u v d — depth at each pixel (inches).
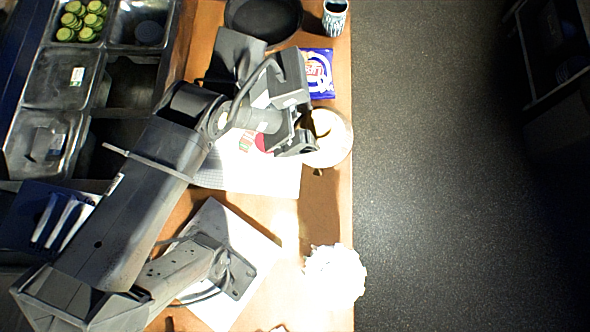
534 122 65.09
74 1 33.00
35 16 17.93
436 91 72.32
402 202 64.43
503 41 76.49
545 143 61.80
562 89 58.33
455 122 69.90
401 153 67.70
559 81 62.74
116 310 11.02
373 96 71.98
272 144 19.07
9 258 28.16
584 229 62.62
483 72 73.83
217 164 30.79
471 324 57.46
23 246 23.34
